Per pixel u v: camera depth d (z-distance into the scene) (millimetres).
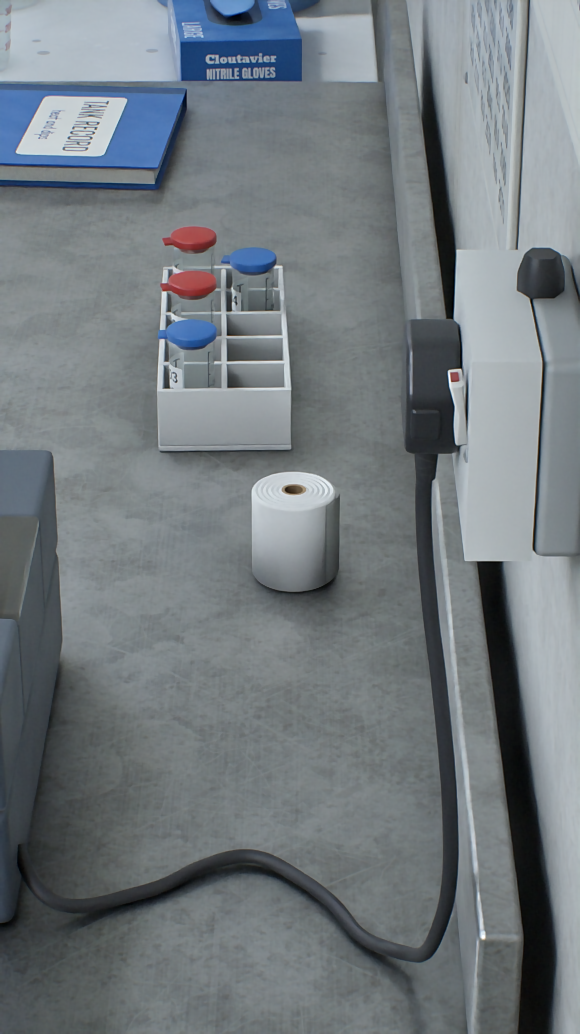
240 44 2345
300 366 1706
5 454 1297
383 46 3417
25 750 1177
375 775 1255
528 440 910
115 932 1140
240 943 1132
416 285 1634
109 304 1804
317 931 1140
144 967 1117
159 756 1271
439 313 1590
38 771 1235
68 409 1644
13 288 1831
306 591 1425
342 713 1308
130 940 1134
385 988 1103
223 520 1503
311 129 2155
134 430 1615
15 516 1236
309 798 1237
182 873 1169
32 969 1115
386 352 1728
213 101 2224
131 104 2154
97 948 1129
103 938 1136
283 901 1161
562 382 899
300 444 1597
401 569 1448
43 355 1722
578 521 928
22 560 1204
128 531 1490
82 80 2437
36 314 1787
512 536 931
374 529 1493
